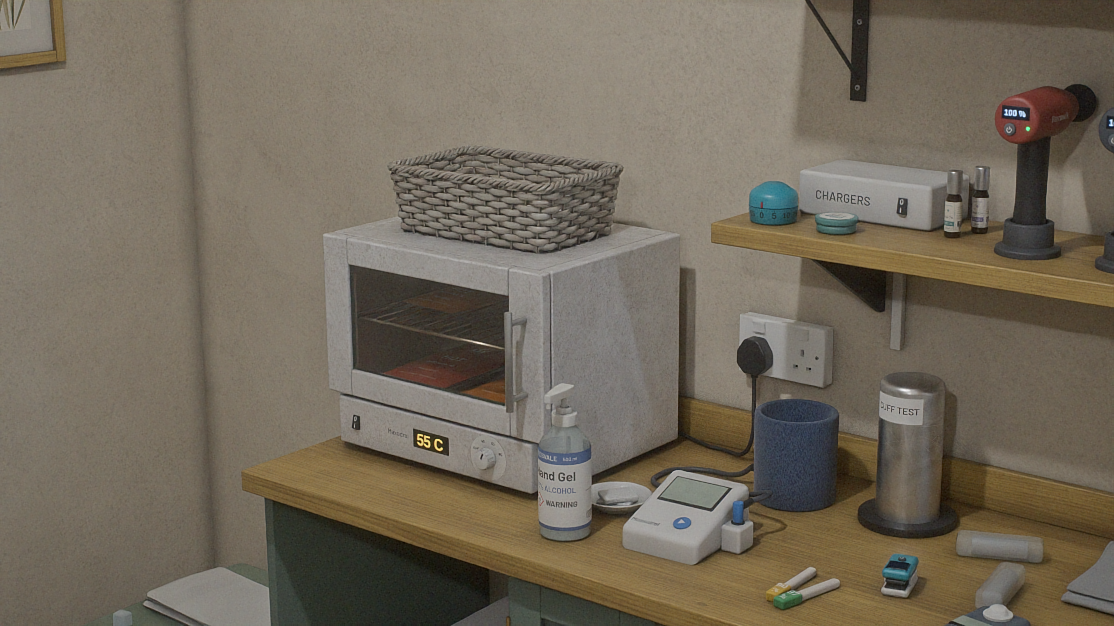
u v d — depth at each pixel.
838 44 2.569
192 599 3.253
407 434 2.716
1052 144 2.401
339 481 2.676
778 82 2.643
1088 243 2.337
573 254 2.604
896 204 2.425
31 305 3.261
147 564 3.561
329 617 2.898
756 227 2.440
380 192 3.193
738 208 2.731
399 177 2.721
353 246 2.707
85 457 3.405
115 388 3.435
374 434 2.761
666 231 2.744
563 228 2.616
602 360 2.628
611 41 2.815
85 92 3.279
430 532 2.496
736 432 2.796
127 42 3.333
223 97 3.399
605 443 2.665
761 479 2.563
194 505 3.632
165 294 3.492
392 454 2.746
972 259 2.257
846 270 2.505
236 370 3.534
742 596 2.273
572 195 2.624
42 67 3.202
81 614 3.455
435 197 2.692
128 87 3.351
